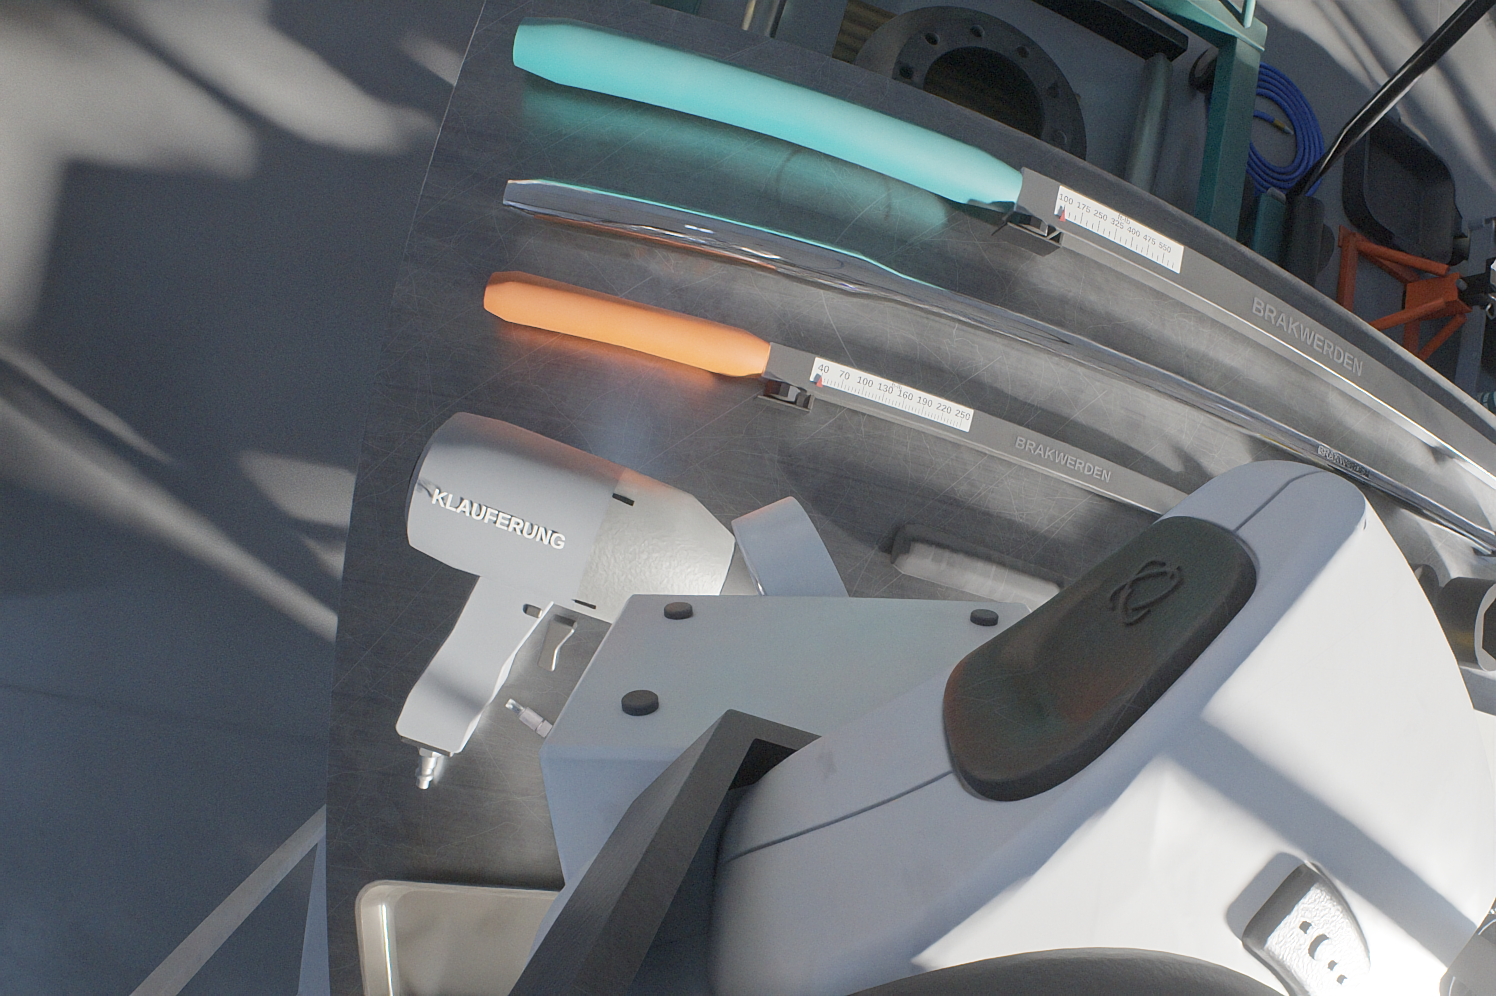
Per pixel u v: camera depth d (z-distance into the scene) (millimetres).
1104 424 535
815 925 55
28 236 776
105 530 935
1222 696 53
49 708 948
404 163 973
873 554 504
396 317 380
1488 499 698
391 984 448
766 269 423
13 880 964
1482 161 1658
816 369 446
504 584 388
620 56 349
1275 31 1377
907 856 57
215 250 902
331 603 1096
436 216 373
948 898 51
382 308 1021
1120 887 54
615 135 393
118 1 727
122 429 912
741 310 443
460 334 395
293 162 911
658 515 385
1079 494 541
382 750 431
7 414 829
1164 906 56
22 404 836
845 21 1111
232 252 913
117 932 1053
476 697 406
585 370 423
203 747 1062
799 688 129
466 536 354
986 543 527
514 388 412
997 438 493
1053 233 470
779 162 427
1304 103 1428
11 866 959
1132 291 520
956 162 424
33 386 838
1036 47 1092
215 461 981
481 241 385
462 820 456
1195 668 53
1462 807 67
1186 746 53
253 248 924
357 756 426
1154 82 1234
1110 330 521
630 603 159
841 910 55
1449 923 73
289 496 1037
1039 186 452
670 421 446
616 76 357
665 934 63
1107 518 552
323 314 991
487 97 363
